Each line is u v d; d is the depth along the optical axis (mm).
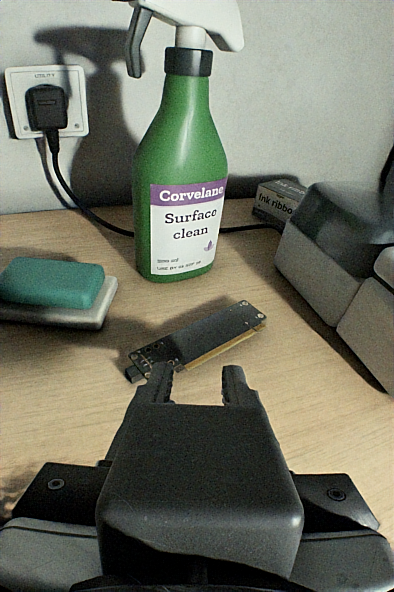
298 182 546
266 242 410
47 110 304
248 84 405
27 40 295
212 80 388
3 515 154
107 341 260
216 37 211
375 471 194
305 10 351
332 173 555
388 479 189
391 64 435
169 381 169
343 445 207
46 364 237
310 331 291
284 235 331
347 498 70
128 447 58
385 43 407
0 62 301
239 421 68
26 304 263
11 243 358
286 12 349
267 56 384
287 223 322
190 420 68
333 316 282
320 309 296
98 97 362
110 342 260
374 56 419
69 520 61
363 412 228
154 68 358
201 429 65
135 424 66
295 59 396
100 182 439
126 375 233
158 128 234
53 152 341
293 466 194
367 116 492
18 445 187
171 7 177
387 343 228
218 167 262
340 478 77
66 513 63
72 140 388
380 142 537
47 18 285
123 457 55
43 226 393
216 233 316
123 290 312
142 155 245
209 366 250
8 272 260
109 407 215
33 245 358
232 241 404
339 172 558
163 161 240
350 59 415
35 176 403
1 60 300
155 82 370
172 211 267
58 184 421
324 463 197
